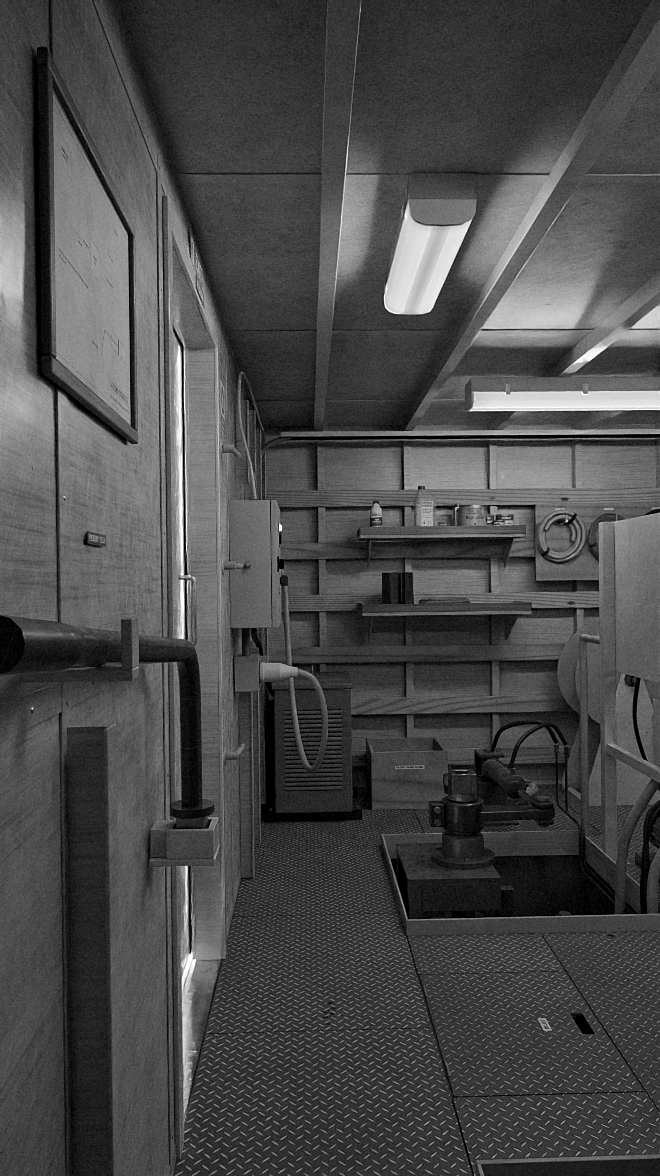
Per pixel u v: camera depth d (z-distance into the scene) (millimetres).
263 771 4365
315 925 2981
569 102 1670
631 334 3250
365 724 5073
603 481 5106
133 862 1397
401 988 2510
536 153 1867
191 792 1526
